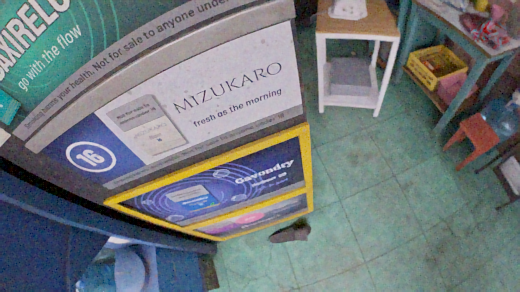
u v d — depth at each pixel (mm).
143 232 673
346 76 1335
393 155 1238
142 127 331
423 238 944
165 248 815
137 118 312
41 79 192
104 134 314
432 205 1012
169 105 313
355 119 1441
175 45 230
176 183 515
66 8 146
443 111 1054
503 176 687
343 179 1258
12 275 218
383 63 1544
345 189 1224
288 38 273
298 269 1066
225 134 411
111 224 540
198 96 316
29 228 302
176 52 239
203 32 228
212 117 363
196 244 1013
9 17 114
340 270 1004
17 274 229
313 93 1652
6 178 256
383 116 1393
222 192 631
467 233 853
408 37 1102
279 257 1125
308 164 605
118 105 279
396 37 832
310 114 1558
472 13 653
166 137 370
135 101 285
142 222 804
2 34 121
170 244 801
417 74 1209
